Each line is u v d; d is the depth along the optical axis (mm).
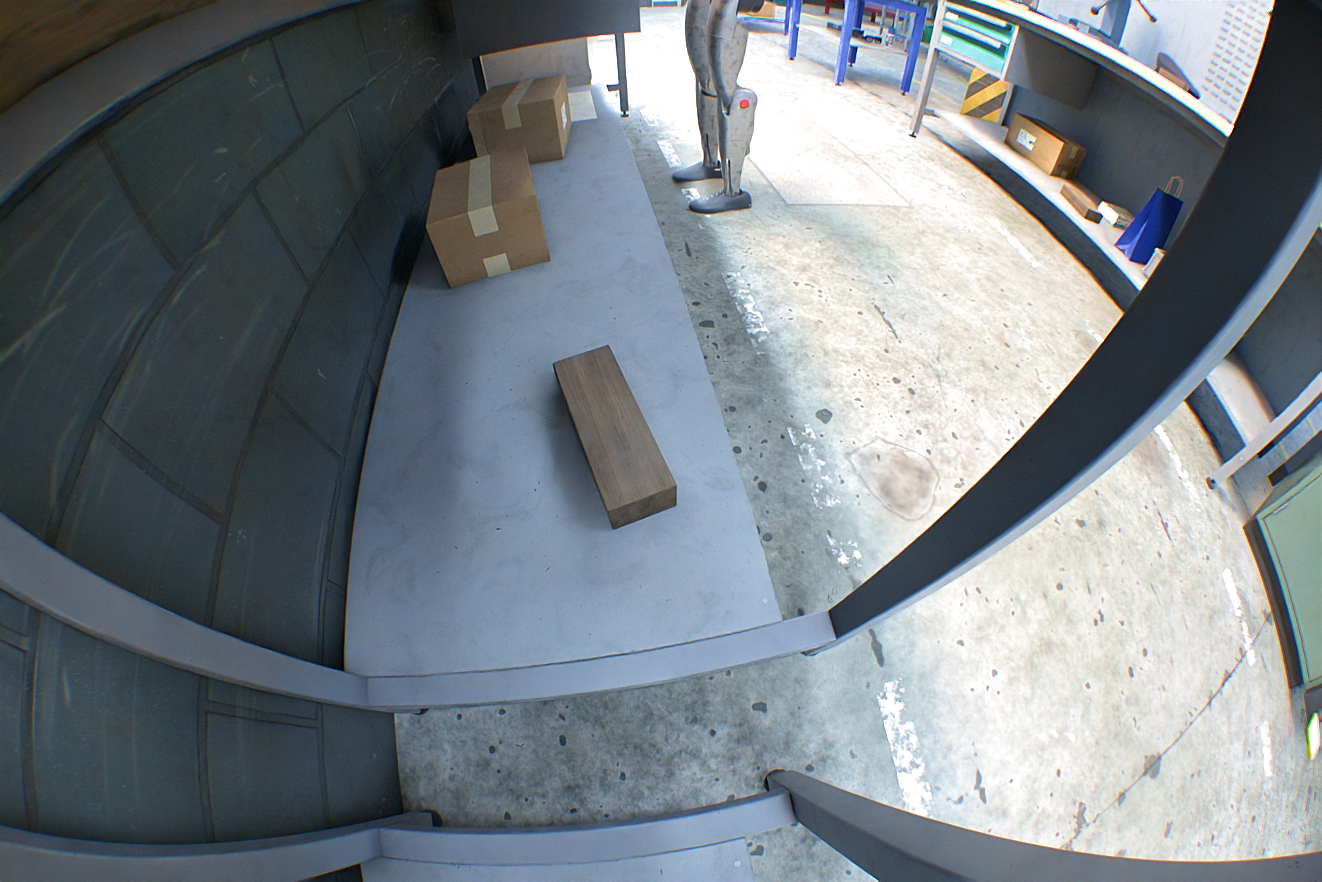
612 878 368
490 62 1633
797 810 397
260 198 424
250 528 402
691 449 657
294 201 507
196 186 297
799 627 521
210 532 335
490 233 808
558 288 857
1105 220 1224
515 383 730
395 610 532
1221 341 85
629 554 577
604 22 1137
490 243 826
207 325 349
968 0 1076
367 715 536
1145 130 958
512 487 629
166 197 253
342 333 668
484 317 821
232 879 152
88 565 168
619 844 391
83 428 179
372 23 645
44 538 125
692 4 923
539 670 499
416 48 928
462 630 522
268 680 310
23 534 88
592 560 573
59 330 145
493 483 633
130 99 153
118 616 161
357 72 634
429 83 1068
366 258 759
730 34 849
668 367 740
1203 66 495
